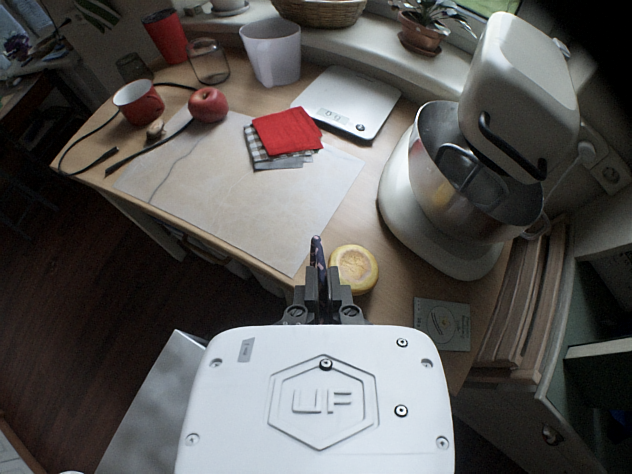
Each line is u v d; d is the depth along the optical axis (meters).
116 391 1.407
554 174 0.305
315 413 0.101
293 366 0.119
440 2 0.199
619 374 0.176
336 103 0.464
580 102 0.130
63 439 1.443
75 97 1.144
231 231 0.487
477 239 0.295
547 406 0.317
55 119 1.180
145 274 1.443
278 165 0.484
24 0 0.469
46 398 1.489
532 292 0.428
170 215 0.513
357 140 0.467
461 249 0.381
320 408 0.101
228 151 0.508
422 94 0.416
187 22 0.476
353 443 0.089
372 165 0.457
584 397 0.283
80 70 0.958
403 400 0.097
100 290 1.484
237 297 1.347
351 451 0.087
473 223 0.267
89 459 1.401
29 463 1.397
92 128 0.595
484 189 0.345
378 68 0.421
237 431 0.101
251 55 0.541
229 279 1.363
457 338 0.400
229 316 1.345
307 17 0.362
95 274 1.502
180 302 1.393
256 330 0.137
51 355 1.508
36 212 1.678
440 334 0.407
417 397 0.097
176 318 1.388
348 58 0.439
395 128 0.456
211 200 0.501
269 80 0.518
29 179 1.761
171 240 1.239
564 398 0.305
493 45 0.100
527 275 0.422
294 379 0.114
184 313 1.384
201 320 1.366
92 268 1.511
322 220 0.462
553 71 0.081
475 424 0.913
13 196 1.779
